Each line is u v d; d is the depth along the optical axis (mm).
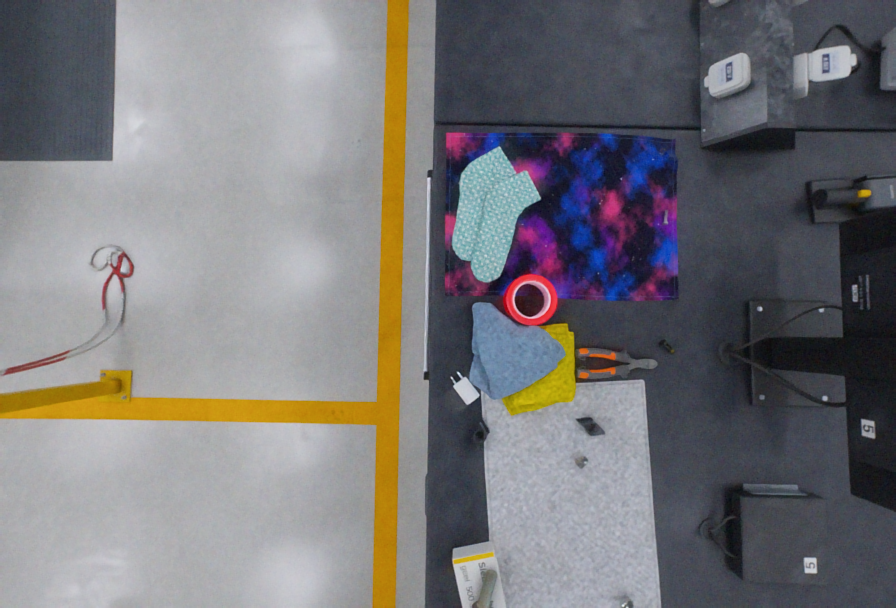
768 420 1027
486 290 1043
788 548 970
